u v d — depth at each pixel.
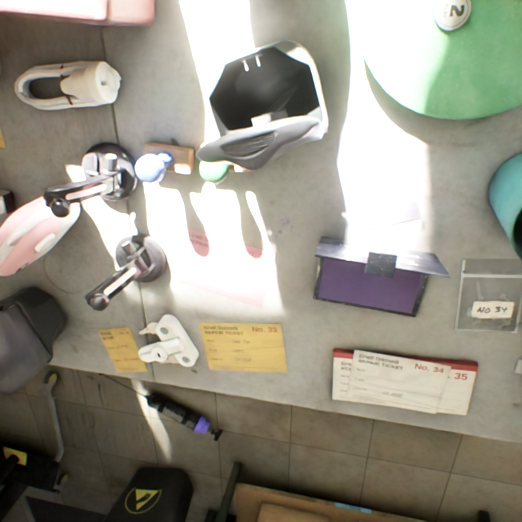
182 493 2.086
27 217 0.426
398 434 1.752
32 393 2.164
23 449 2.416
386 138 0.394
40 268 0.561
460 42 0.346
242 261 0.488
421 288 0.447
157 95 0.424
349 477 1.933
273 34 0.377
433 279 0.448
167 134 0.440
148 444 2.145
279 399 0.574
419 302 0.455
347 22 0.360
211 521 2.231
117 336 0.587
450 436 1.697
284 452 1.952
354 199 0.428
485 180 0.393
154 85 0.420
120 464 2.276
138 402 2.016
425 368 0.492
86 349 0.613
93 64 0.398
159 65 0.410
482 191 0.398
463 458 1.734
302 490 2.046
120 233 0.508
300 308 0.501
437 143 0.388
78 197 0.409
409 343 0.490
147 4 0.364
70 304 0.579
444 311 0.462
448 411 0.514
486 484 1.771
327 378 0.540
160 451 2.150
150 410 2.024
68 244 0.533
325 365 0.531
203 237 0.485
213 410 1.929
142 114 0.436
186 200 0.469
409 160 0.400
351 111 0.391
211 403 1.911
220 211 0.466
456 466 1.762
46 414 2.218
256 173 0.438
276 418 1.864
